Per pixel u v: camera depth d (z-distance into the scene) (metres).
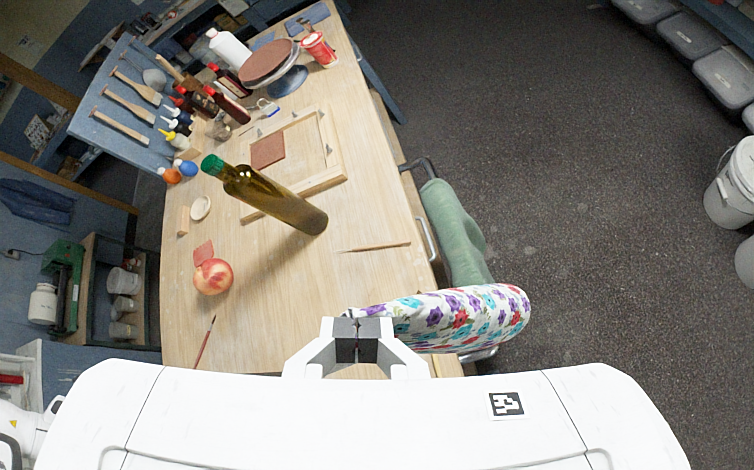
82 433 0.069
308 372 0.116
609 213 1.227
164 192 2.614
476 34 1.831
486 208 1.458
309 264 0.674
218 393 0.094
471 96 1.686
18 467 0.230
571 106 1.436
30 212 1.699
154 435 0.075
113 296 2.223
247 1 1.993
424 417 0.091
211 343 0.715
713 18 0.806
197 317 0.760
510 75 1.633
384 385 0.103
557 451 0.076
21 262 1.595
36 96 2.544
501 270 1.346
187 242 0.868
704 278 0.977
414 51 1.980
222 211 0.844
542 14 1.688
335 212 0.691
